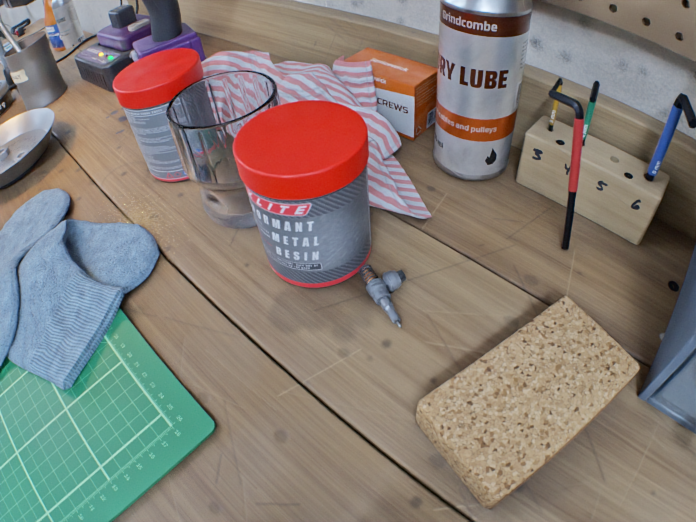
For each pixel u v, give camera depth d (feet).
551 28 1.038
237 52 1.255
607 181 0.953
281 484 0.707
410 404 0.789
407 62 1.267
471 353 0.847
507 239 1.032
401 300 0.940
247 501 0.688
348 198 0.821
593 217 1.042
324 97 1.179
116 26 1.750
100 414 0.784
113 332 0.912
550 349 0.734
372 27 1.359
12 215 1.201
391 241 1.050
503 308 0.908
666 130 0.801
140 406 0.796
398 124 1.294
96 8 3.127
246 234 1.096
